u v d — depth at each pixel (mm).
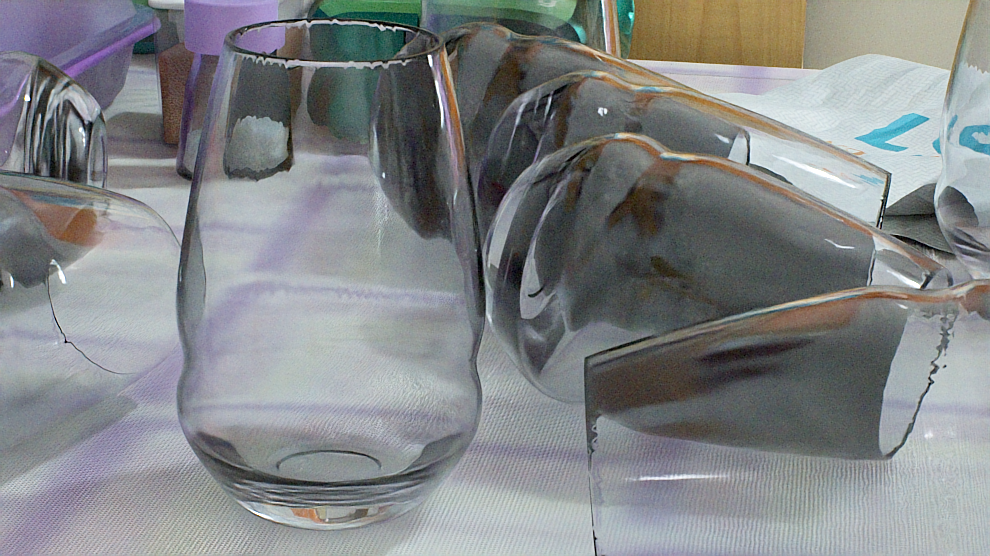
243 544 685
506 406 801
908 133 1153
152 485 726
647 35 1373
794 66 1366
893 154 1132
